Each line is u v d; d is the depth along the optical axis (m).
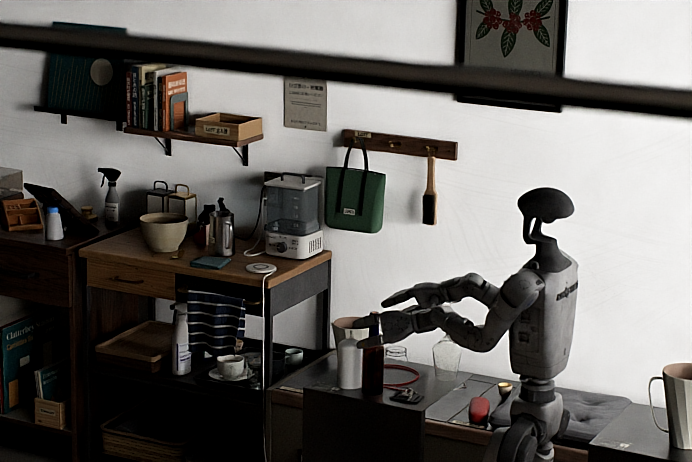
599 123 5.051
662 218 5.023
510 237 5.264
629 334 5.151
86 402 5.647
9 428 5.899
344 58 1.827
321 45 5.426
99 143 5.912
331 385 4.566
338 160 5.487
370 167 5.439
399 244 5.450
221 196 5.725
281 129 5.561
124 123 5.845
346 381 4.535
